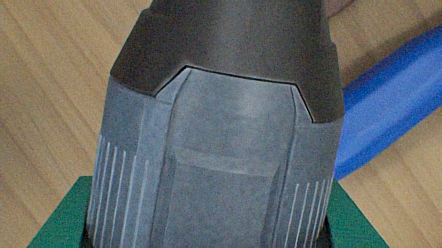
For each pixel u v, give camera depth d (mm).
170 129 132
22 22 398
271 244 136
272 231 136
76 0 397
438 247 408
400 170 405
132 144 135
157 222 134
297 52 133
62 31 398
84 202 152
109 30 398
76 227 144
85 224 148
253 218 133
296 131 132
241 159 131
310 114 134
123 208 136
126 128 136
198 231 133
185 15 133
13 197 405
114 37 398
